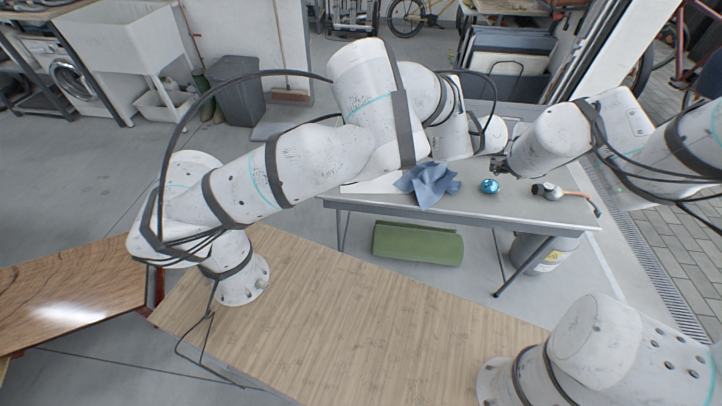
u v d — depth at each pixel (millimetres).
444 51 3652
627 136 476
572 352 357
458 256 1494
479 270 1593
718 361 306
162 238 422
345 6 4087
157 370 1256
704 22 3469
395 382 646
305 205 1901
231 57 2332
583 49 1830
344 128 395
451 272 1583
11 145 2301
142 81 2635
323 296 778
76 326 1096
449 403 621
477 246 1698
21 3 1922
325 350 689
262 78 2573
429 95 462
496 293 1463
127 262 1281
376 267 838
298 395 628
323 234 1747
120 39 1856
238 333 713
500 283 1542
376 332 717
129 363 1273
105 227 1768
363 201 1026
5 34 2095
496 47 2220
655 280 1561
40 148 2279
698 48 3447
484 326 729
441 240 1518
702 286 1540
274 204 415
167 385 1219
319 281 808
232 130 2464
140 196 1943
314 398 625
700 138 345
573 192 1035
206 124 2521
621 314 344
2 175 2069
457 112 687
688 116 370
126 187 1999
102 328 1371
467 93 2435
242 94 2231
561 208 1007
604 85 1908
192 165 521
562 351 380
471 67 2293
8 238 1709
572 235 1013
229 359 674
